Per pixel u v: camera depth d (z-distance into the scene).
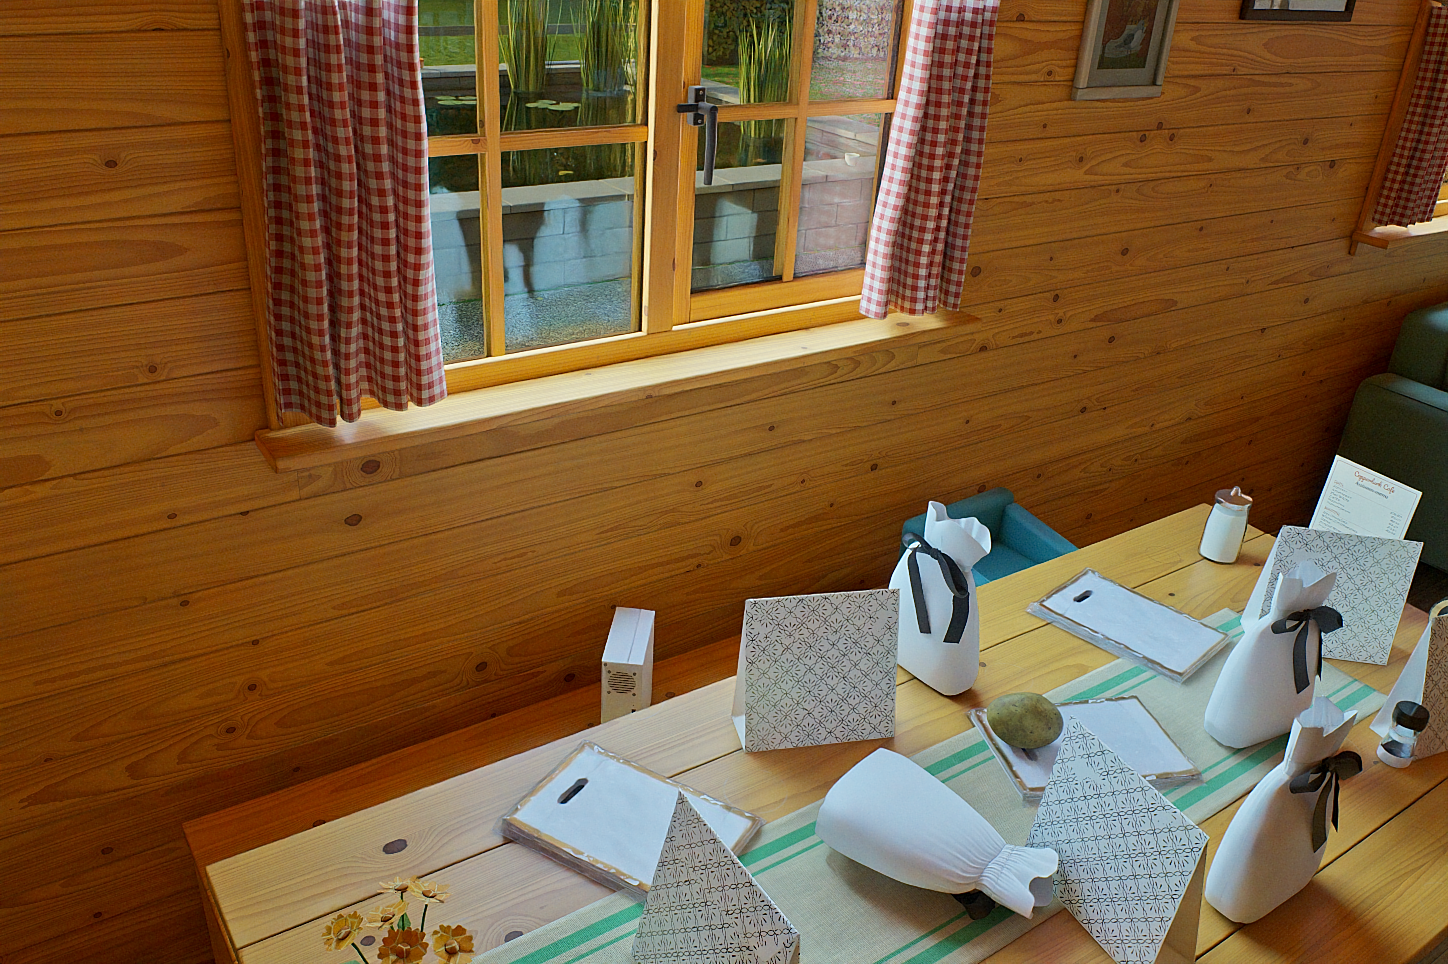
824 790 1.439
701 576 2.282
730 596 2.352
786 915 1.257
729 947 1.062
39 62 1.323
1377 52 2.890
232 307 1.564
